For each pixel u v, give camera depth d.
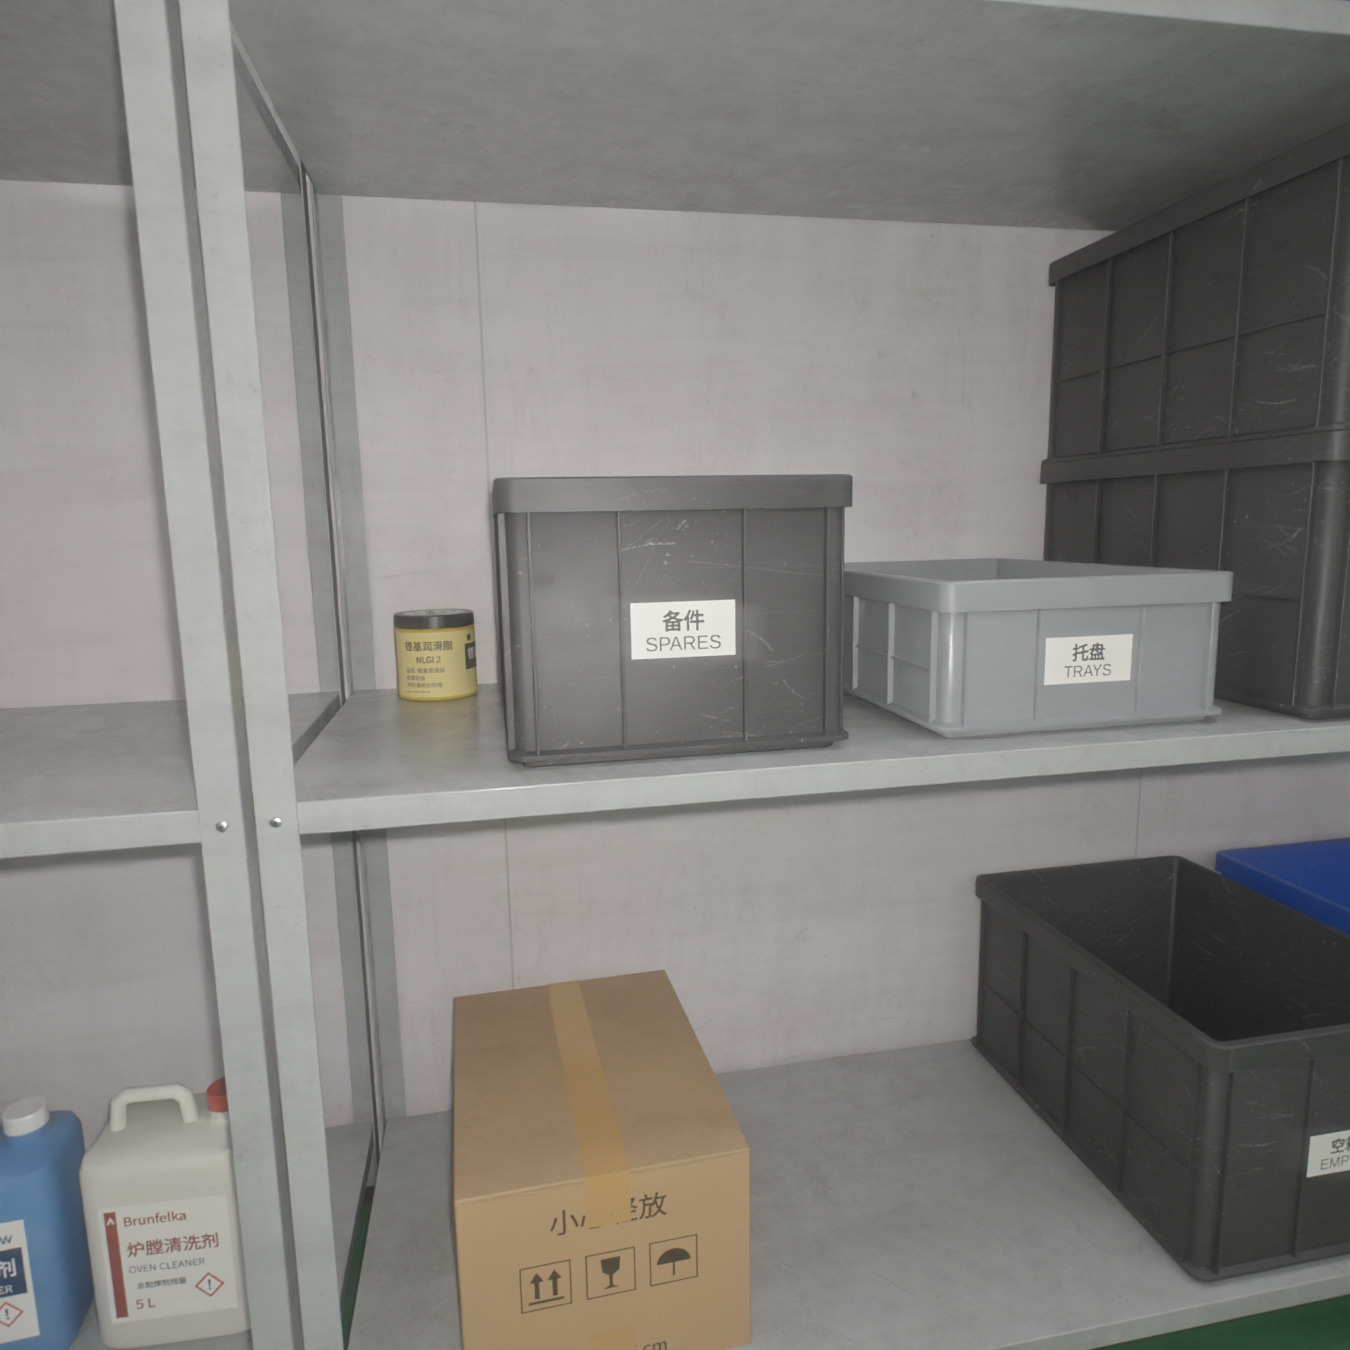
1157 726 1.003
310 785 0.837
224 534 0.763
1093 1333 1.046
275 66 0.888
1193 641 0.998
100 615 1.276
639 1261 0.982
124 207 1.208
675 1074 1.128
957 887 1.607
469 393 1.327
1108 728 0.998
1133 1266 1.128
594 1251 0.967
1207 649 0.999
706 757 0.909
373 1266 1.152
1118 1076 1.224
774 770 0.866
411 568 1.347
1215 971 1.549
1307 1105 1.087
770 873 1.533
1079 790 1.626
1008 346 1.476
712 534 0.876
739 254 1.372
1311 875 1.688
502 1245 0.942
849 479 0.889
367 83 0.925
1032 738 0.960
